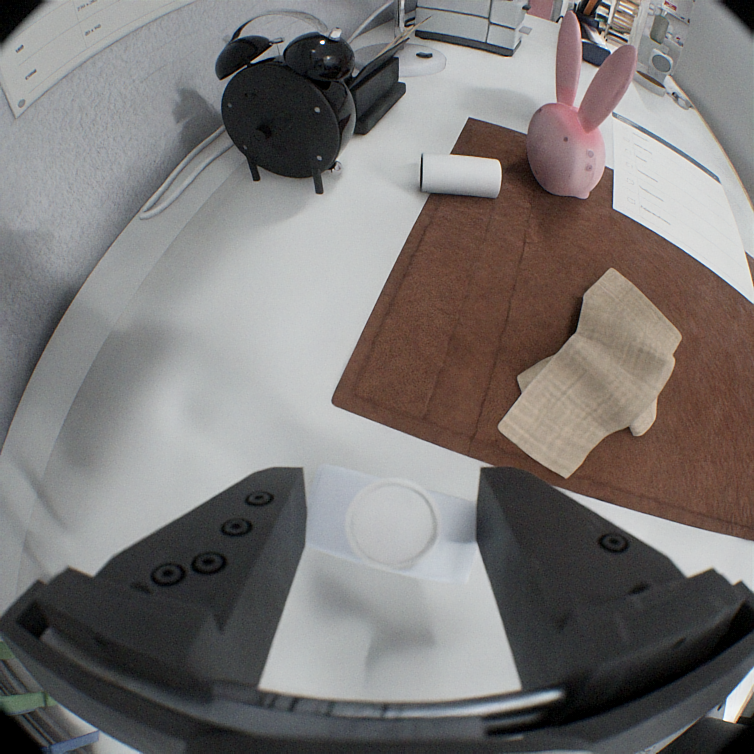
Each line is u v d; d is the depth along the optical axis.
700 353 0.235
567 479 0.203
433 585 0.185
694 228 0.294
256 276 0.264
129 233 0.292
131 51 0.191
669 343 0.233
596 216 0.290
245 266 0.268
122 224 0.310
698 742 0.076
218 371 0.234
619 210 0.292
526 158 0.320
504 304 0.250
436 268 0.261
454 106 0.365
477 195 0.282
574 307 0.249
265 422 0.221
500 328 0.242
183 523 0.081
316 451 0.215
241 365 0.236
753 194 0.383
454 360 0.234
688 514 0.188
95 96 0.191
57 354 0.243
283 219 0.286
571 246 0.273
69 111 0.175
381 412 0.221
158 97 0.263
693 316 0.249
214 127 0.367
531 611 0.062
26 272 0.213
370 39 0.487
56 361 0.240
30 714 0.081
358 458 0.213
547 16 2.473
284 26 0.356
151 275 0.269
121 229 0.311
